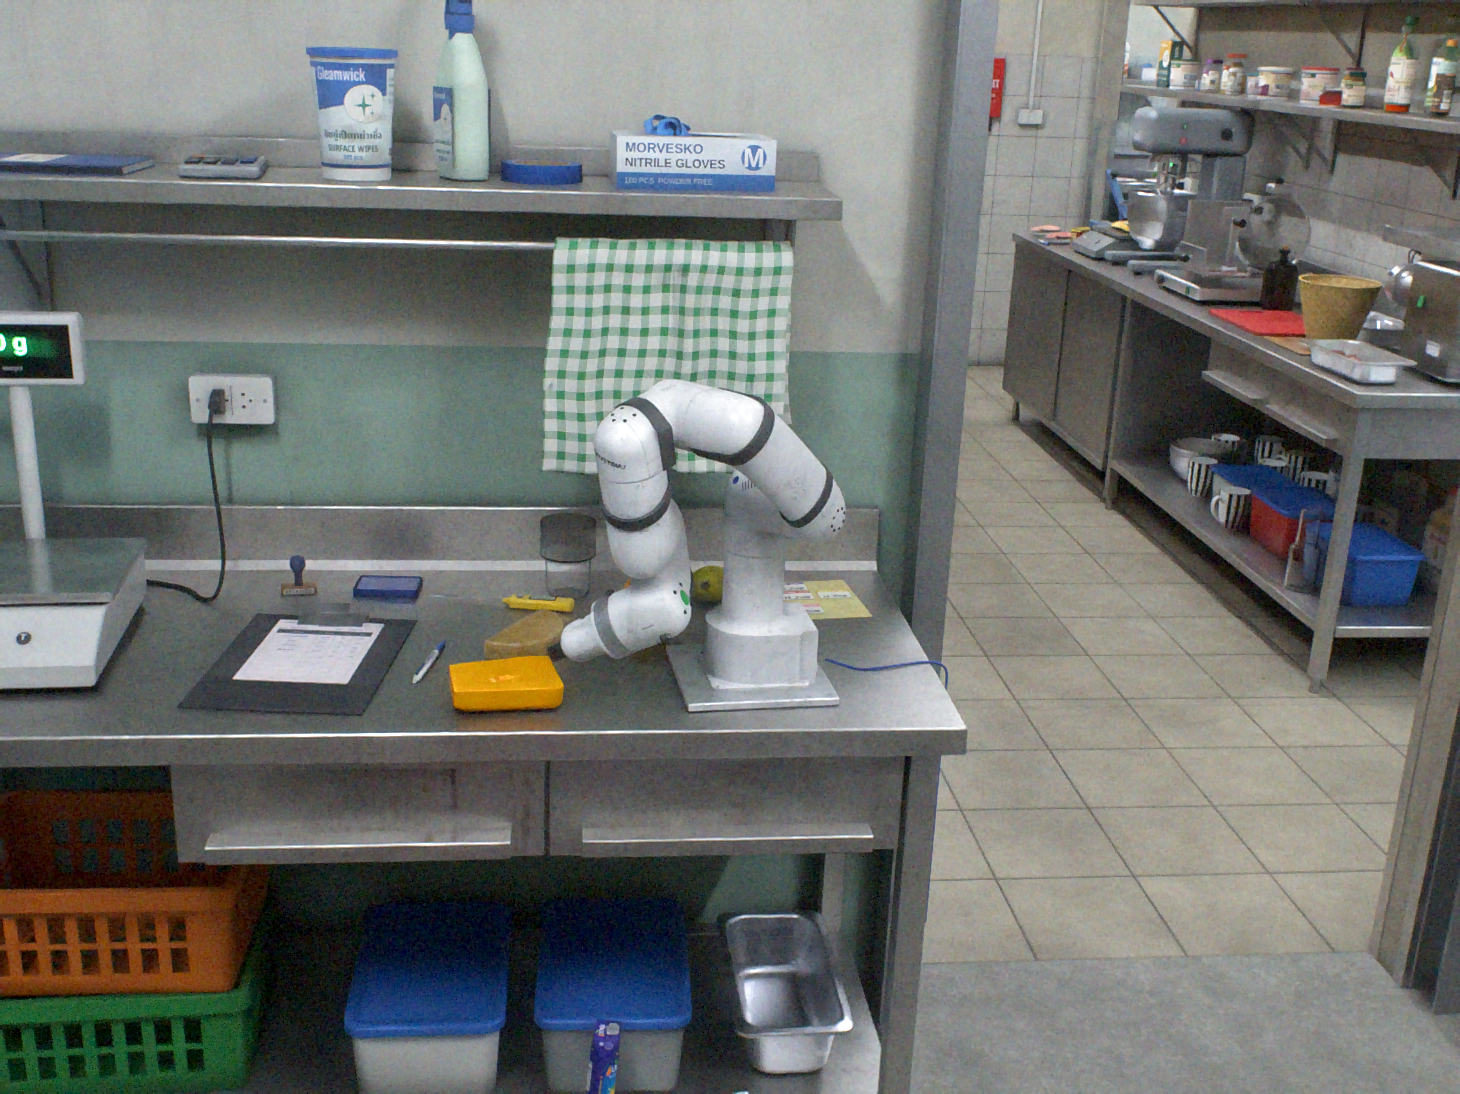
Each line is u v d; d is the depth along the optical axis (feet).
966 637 14.848
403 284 7.568
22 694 6.327
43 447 7.644
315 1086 7.306
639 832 6.408
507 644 6.792
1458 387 13.237
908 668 6.927
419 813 6.331
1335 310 14.127
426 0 7.165
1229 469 17.041
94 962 7.220
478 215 7.499
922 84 7.513
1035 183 26.233
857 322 7.858
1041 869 10.749
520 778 6.327
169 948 6.949
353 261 7.509
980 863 10.796
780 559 6.500
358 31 7.179
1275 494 15.794
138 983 6.998
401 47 7.220
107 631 6.543
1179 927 10.107
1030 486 19.946
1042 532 18.103
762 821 6.503
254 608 7.330
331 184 6.639
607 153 7.416
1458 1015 9.291
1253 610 15.852
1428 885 9.311
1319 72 16.966
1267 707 13.534
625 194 6.761
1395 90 15.348
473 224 7.510
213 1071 7.206
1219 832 11.348
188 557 7.816
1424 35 15.959
